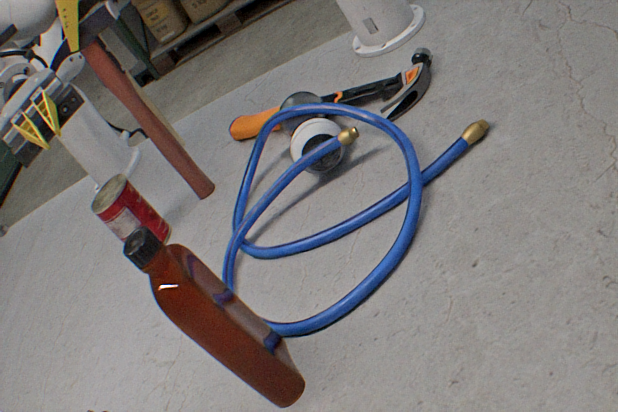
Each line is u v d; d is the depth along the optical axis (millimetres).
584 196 611
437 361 540
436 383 524
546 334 521
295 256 704
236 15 3401
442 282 601
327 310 607
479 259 604
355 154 798
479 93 790
